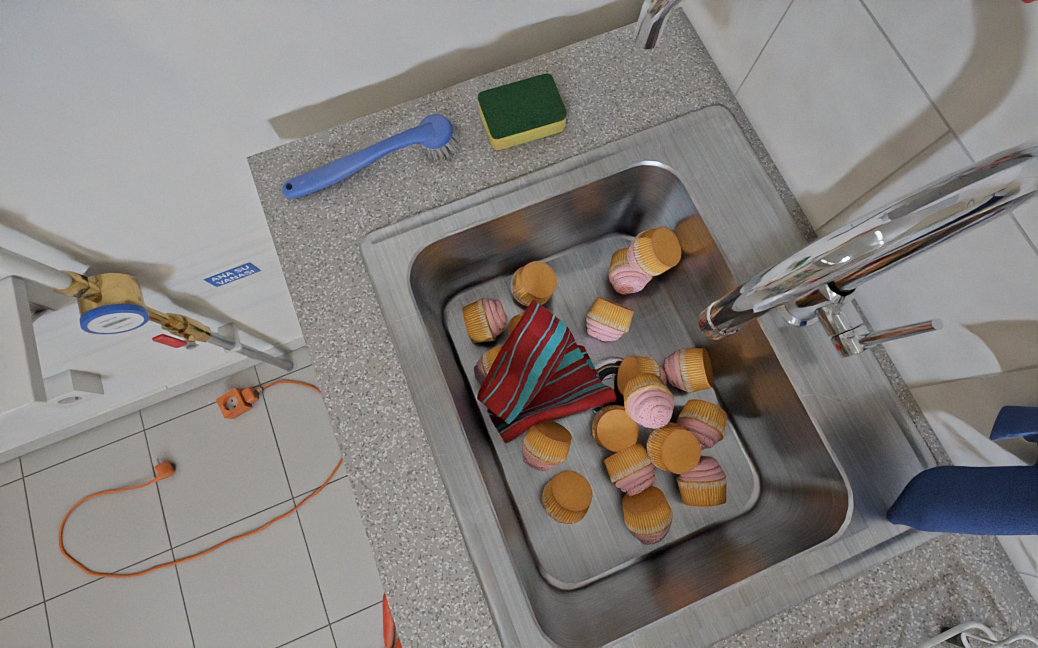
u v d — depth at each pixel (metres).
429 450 0.553
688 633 0.509
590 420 0.729
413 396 0.564
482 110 0.620
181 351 1.241
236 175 0.763
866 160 0.511
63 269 0.805
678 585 0.570
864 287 0.576
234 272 1.003
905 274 0.518
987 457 0.508
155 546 1.372
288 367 1.465
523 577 0.544
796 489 0.630
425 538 0.531
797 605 0.517
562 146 0.643
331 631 1.326
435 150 0.641
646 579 0.620
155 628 1.325
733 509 0.700
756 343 0.608
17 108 0.544
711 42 0.664
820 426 0.558
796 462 0.618
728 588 0.521
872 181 0.513
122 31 0.514
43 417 1.279
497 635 0.510
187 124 0.646
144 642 1.317
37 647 1.313
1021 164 0.234
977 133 0.405
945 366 0.514
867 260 0.257
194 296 1.031
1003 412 0.419
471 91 0.662
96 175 0.664
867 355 0.576
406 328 0.583
